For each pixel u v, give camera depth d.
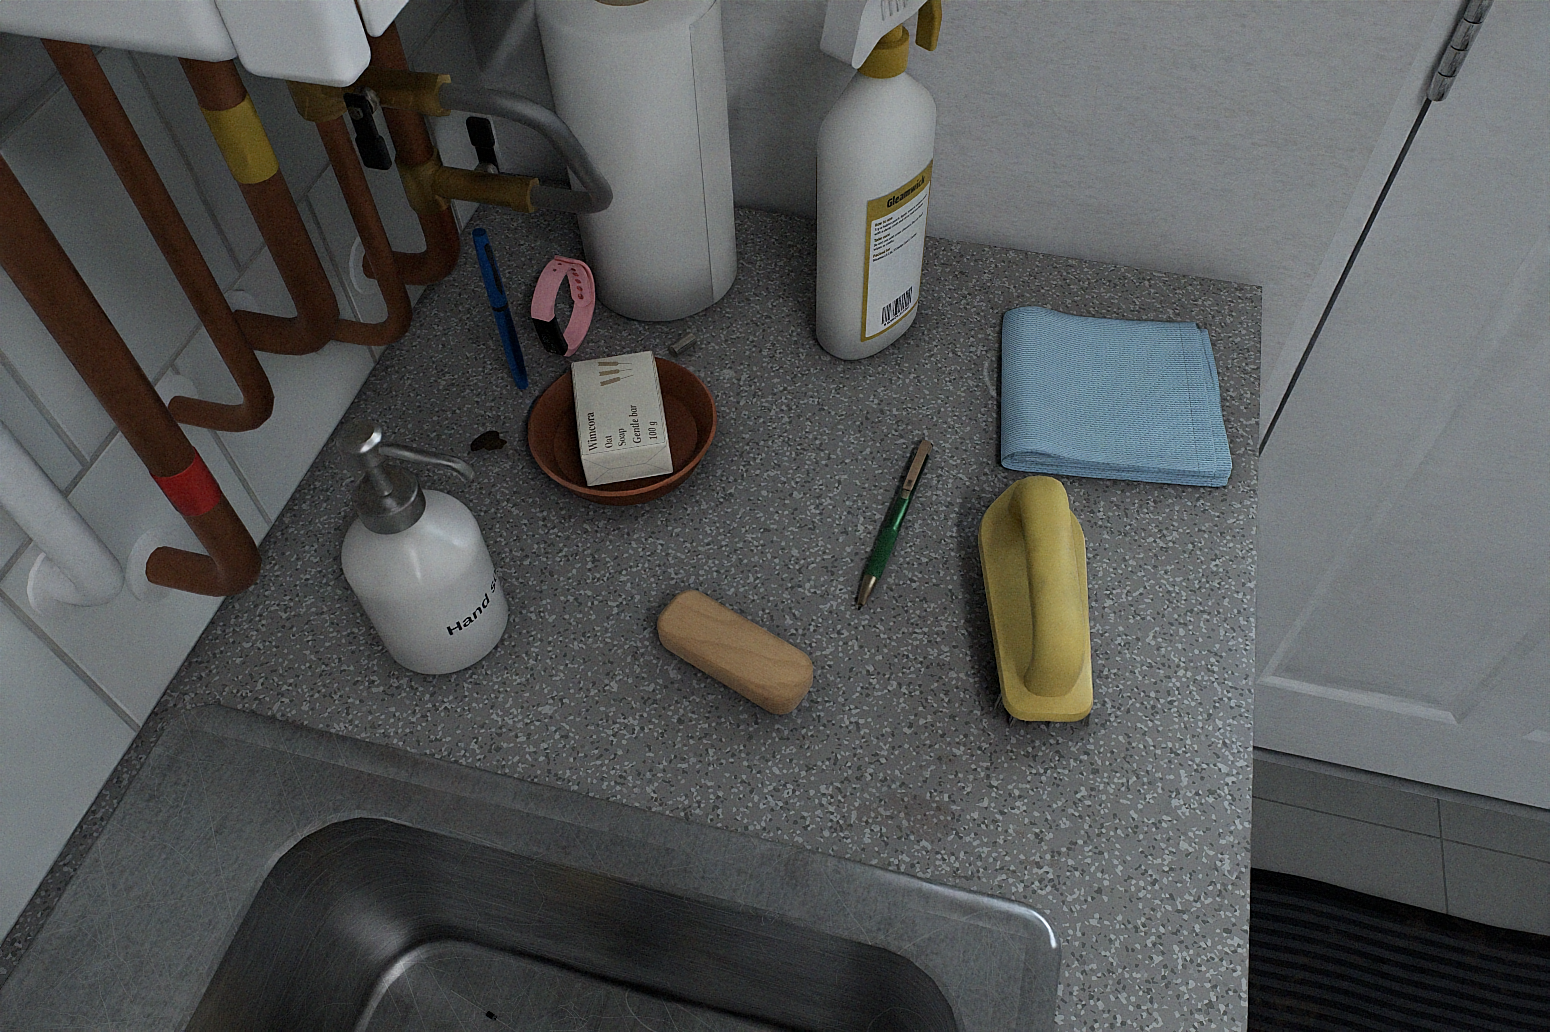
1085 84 0.797
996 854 0.610
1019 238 0.912
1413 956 1.432
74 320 0.467
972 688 0.669
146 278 0.602
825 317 0.804
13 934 0.597
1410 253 0.948
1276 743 1.584
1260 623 1.384
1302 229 0.842
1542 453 1.078
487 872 0.651
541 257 0.903
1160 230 0.874
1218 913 0.589
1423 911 1.464
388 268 0.693
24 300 0.531
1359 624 1.341
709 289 0.849
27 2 0.258
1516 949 1.434
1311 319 1.023
